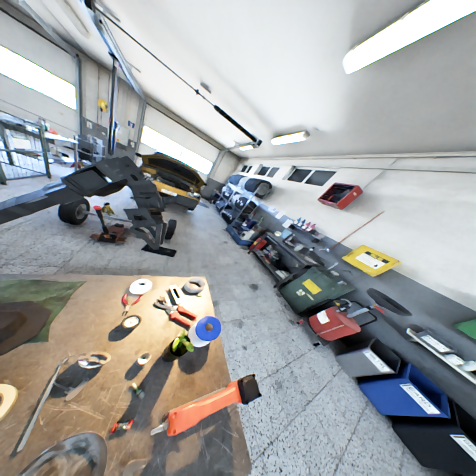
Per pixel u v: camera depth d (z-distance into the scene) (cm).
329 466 86.0
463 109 122.9
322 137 249.2
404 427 117.7
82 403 31.8
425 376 135.7
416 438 111.3
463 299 134.0
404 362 151.0
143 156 279.9
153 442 31.3
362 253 189.8
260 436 84.8
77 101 426.7
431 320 144.8
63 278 53.0
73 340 39.9
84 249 149.1
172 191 313.8
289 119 244.1
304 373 132.2
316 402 114.6
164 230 34.4
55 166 307.6
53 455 25.2
